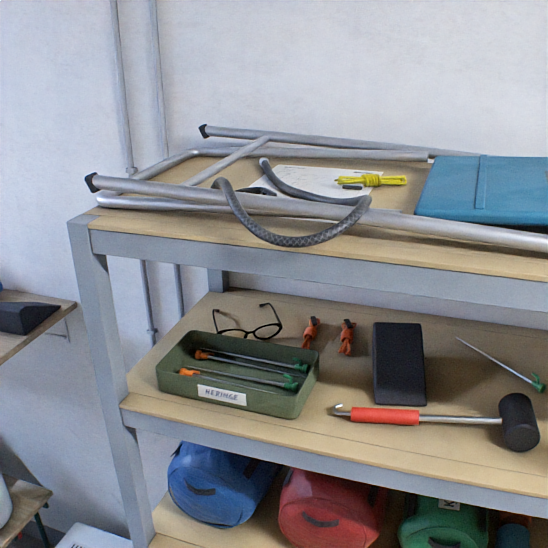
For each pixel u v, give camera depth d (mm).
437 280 716
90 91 1347
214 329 1247
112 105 1343
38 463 2086
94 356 986
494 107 1060
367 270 744
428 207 778
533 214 724
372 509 1085
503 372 1068
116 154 1396
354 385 1051
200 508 1177
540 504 801
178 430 993
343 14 1084
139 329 1611
